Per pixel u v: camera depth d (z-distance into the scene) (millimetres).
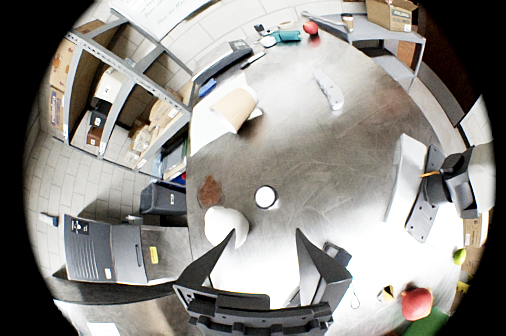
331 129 268
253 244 280
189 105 662
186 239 1326
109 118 427
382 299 121
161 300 734
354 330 116
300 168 279
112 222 1064
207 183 383
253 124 366
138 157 881
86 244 407
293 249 242
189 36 517
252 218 297
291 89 343
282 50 422
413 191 145
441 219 89
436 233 90
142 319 439
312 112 298
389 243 159
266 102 368
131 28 241
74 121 328
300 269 107
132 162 897
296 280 220
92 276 317
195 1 286
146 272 747
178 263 1094
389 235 164
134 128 829
